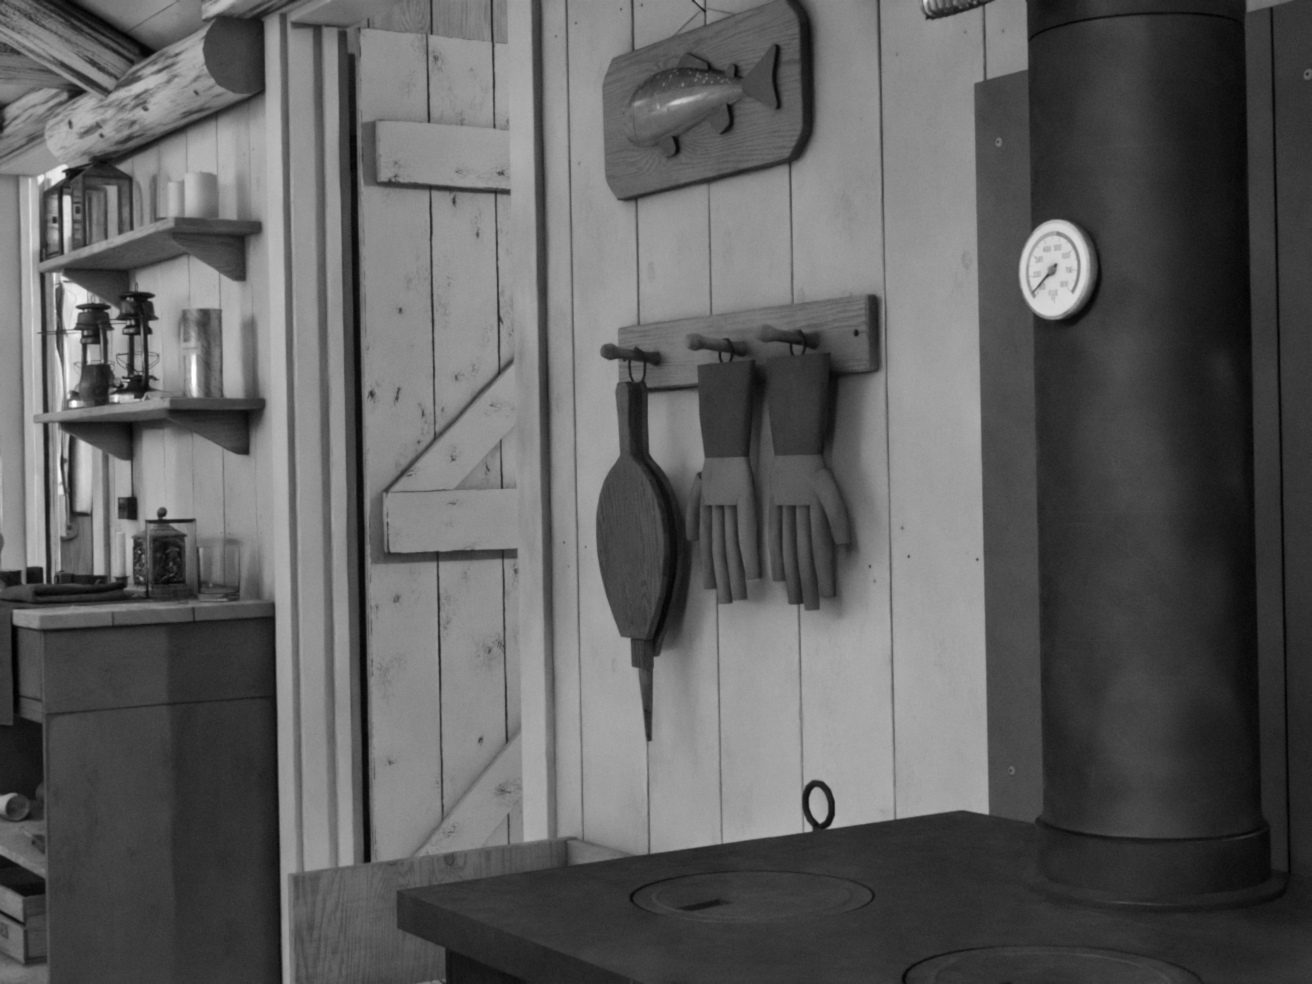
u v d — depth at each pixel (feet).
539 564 9.768
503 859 9.351
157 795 12.309
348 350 12.591
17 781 14.950
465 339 12.896
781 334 7.755
